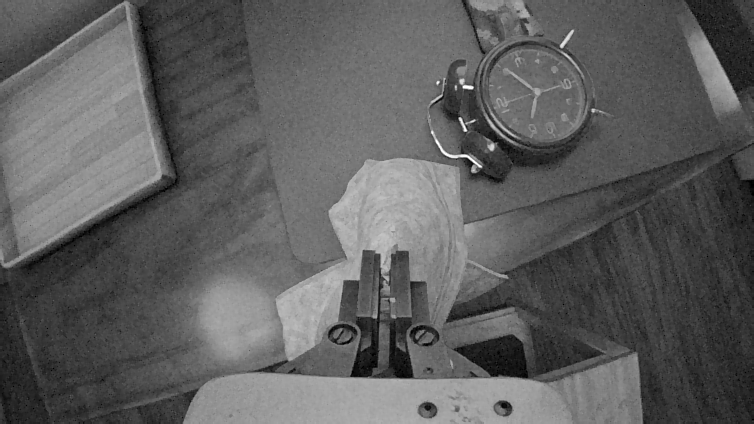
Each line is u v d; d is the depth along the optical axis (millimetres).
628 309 1133
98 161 429
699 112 390
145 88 410
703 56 400
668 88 395
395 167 318
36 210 431
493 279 382
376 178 316
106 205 392
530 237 396
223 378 101
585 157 395
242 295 408
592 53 405
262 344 402
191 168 425
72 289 423
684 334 1108
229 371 402
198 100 432
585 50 405
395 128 410
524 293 1163
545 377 488
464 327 1020
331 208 399
